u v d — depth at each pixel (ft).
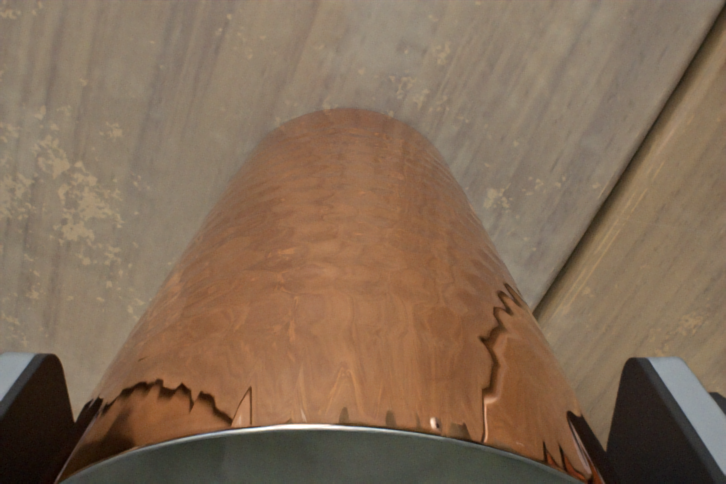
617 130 0.509
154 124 0.504
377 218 0.317
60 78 0.483
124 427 0.207
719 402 0.289
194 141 0.512
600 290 0.588
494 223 0.551
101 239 0.557
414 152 0.434
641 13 0.461
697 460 0.238
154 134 0.508
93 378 0.640
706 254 0.569
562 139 0.513
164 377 0.224
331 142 0.416
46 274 0.575
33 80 0.484
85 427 0.228
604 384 0.648
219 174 0.527
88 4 0.455
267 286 0.261
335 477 0.462
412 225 0.320
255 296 0.255
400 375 0.211
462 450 0.442
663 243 0.563
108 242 0.559
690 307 0.599
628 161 0.525
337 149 0.404
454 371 0.221
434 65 0.482
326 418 0.189
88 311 0.597
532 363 0.257
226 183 0.531
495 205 0.543
